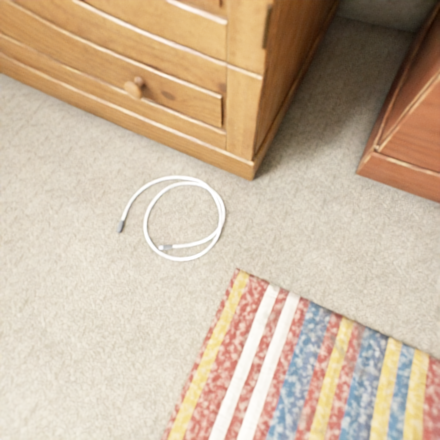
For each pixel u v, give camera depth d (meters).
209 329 0.630
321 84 0.853
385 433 0.573
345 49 0.893
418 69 0.661
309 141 0.791
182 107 0.624
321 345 0.619
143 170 0.765
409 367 0.607
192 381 0.598
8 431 0.585
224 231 0.708
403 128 0.594
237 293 0.654
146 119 0.725
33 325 0.641
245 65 0.469
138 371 0.609
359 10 0.905
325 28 0.843
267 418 0.577
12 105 0.829
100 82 0.679
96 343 0.627
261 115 0.574
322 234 0.705
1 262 0.686
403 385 0.597
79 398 0.596
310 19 0.634
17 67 0.790
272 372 0.603
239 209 0.727
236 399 0.588
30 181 0.754
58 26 0.604
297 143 0.790
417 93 0.565
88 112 0.818
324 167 0.765
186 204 0.732
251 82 0.491
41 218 0.721
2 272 0.679
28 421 0.587
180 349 0.622
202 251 0.692
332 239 0.700
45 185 0.751
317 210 0.725
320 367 0.606
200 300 0.654
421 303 0.652
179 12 0.447
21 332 0.637
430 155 0.622
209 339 0.623
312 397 0.589
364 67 0.870
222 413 0.580
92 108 0.790
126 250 0.694
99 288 0.665
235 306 0.645
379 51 0.887
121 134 0.801
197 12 0.435
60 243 0.700
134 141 0.794
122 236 0.705
